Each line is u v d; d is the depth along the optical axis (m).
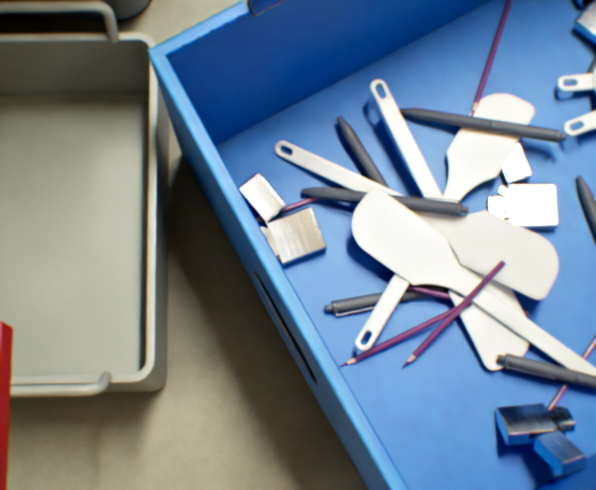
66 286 0.912
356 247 0.919
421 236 0.888
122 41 0.837
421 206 0.885
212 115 0.868
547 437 0.840
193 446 0.885
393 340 0.891
